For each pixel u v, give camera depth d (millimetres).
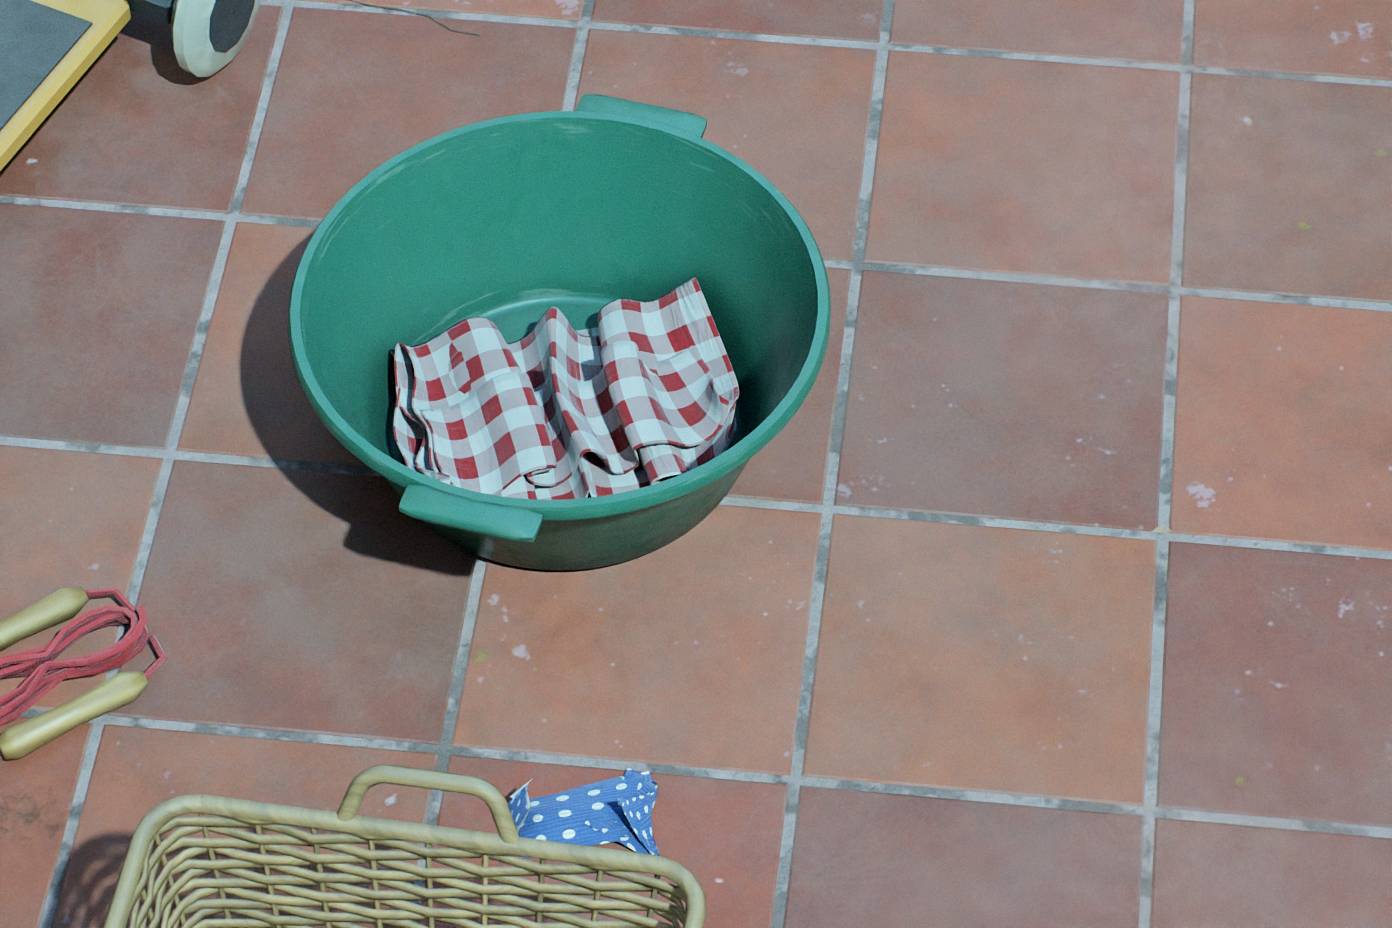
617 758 2767
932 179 3133
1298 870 2700
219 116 3186
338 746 2775
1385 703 2792
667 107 3189
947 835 2721
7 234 3102
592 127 2971
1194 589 2861
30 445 2961
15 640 2824
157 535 2901
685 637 2836
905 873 2701
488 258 3014
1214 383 2991
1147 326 3029
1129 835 2720
